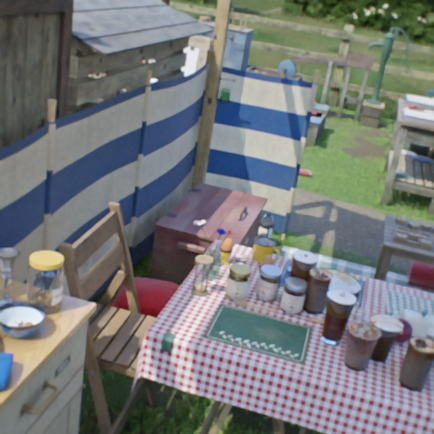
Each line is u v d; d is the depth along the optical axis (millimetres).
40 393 1541
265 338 1912
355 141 7737
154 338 1859
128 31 3080
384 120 9221
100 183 3067
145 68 3513
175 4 9473
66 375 1680
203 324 1942
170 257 3481
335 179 6149
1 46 2197
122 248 2454
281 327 1984
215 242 2517
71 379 1729
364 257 4505
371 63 8364
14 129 2406
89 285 2171
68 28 2579
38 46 2429
